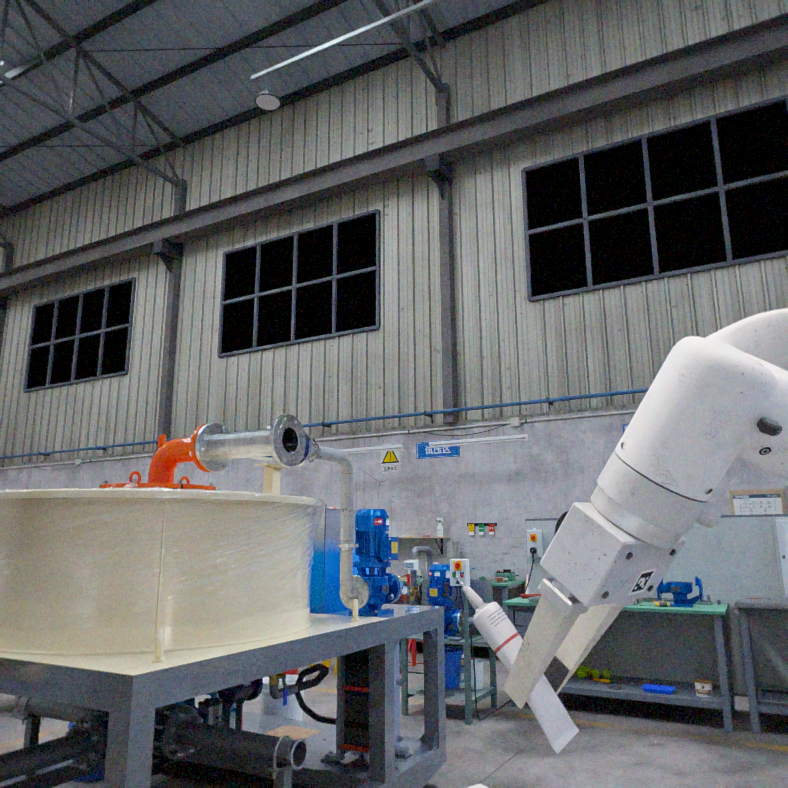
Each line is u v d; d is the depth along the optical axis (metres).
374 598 3.321
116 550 2.280
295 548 2.744
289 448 2.751
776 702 4.302
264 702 4.274
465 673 4.636
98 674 1.924
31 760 2.324
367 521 3.366
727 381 0.439
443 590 4.920
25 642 2.231
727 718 4.366
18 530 2.339
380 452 8.785
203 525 2.399
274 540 2.612
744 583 5.030
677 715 4.772
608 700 5.221
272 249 10.512
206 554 2.386
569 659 0.559
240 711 3.732
